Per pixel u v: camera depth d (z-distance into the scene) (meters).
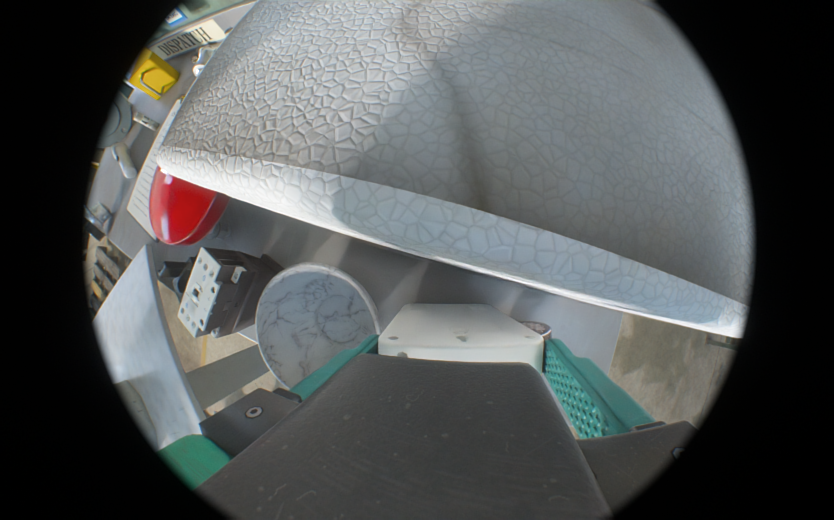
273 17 0.058
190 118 0.053
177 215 0.175
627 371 0.939
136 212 0.275
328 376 0.074
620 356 0.958
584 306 0.212
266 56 0.054
